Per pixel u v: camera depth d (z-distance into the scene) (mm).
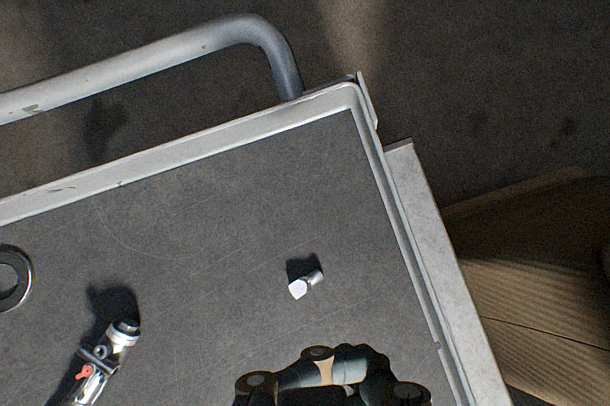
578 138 1131
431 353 306
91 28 1328
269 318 322
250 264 329
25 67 1333
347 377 157
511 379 568
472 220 763
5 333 342
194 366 323
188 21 1297
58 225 349
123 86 1291
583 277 360
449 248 327
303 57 1243
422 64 1203
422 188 335
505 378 586
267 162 338
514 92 1165
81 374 299
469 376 314
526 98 1160
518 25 1188
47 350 337
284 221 330
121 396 326
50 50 1333
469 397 265
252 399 130
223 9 1290
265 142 340
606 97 1138
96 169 312
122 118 1278
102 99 1293
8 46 1347
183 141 308
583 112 1139
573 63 1159
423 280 282
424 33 1214
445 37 1206
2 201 316
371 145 315
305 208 330
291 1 1270
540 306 444
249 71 1255
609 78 1144
